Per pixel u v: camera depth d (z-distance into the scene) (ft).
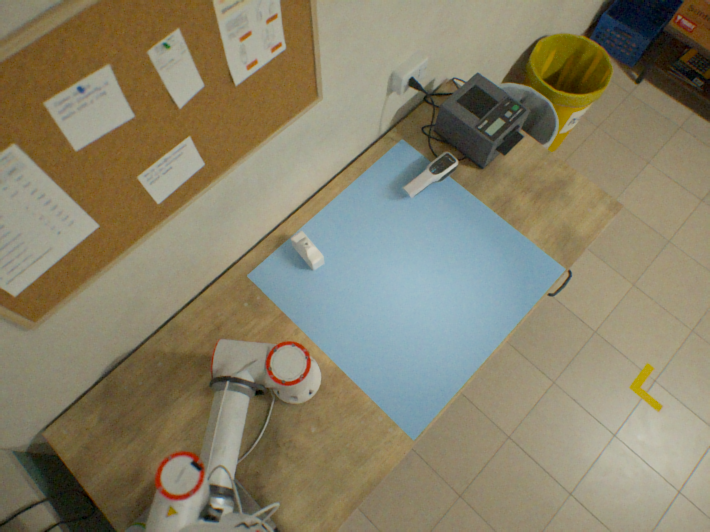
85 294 4.141
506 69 8.272
